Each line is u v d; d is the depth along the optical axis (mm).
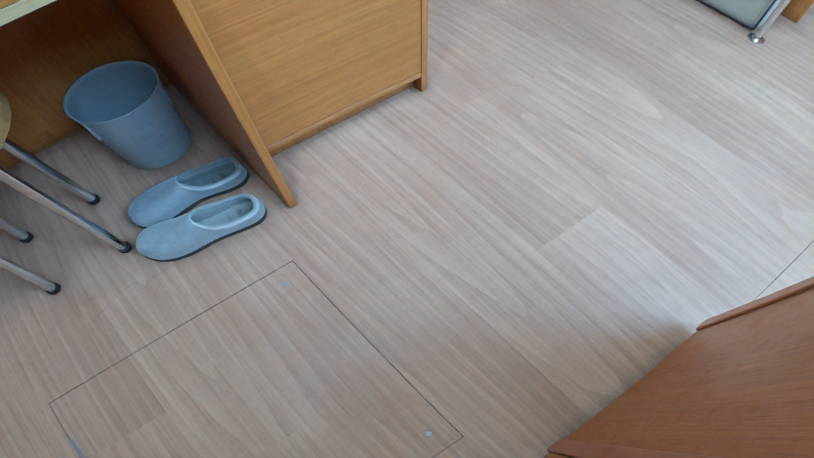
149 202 1010
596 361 890
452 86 1223
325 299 959
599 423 729
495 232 1023
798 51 1302
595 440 652
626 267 980
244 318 942
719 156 1112
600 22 1347
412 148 1130
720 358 604
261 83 873
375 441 830
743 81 1235
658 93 1210
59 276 988
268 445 827
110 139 974
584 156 1114
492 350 905
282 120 996
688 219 1031
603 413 774
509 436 829
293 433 837
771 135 1144
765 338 544
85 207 1071
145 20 802
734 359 559
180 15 532
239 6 705
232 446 825
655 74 1243
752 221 1026
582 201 1056
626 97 1202
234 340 921
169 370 892
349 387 876
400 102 1199
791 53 1297
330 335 924
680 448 426
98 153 1146
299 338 922
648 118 1168
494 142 1135
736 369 521
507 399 861
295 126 1037
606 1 1398
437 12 1369
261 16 746
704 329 830
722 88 1221
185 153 1138
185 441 828
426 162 1111
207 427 841
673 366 745
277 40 809
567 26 1337
